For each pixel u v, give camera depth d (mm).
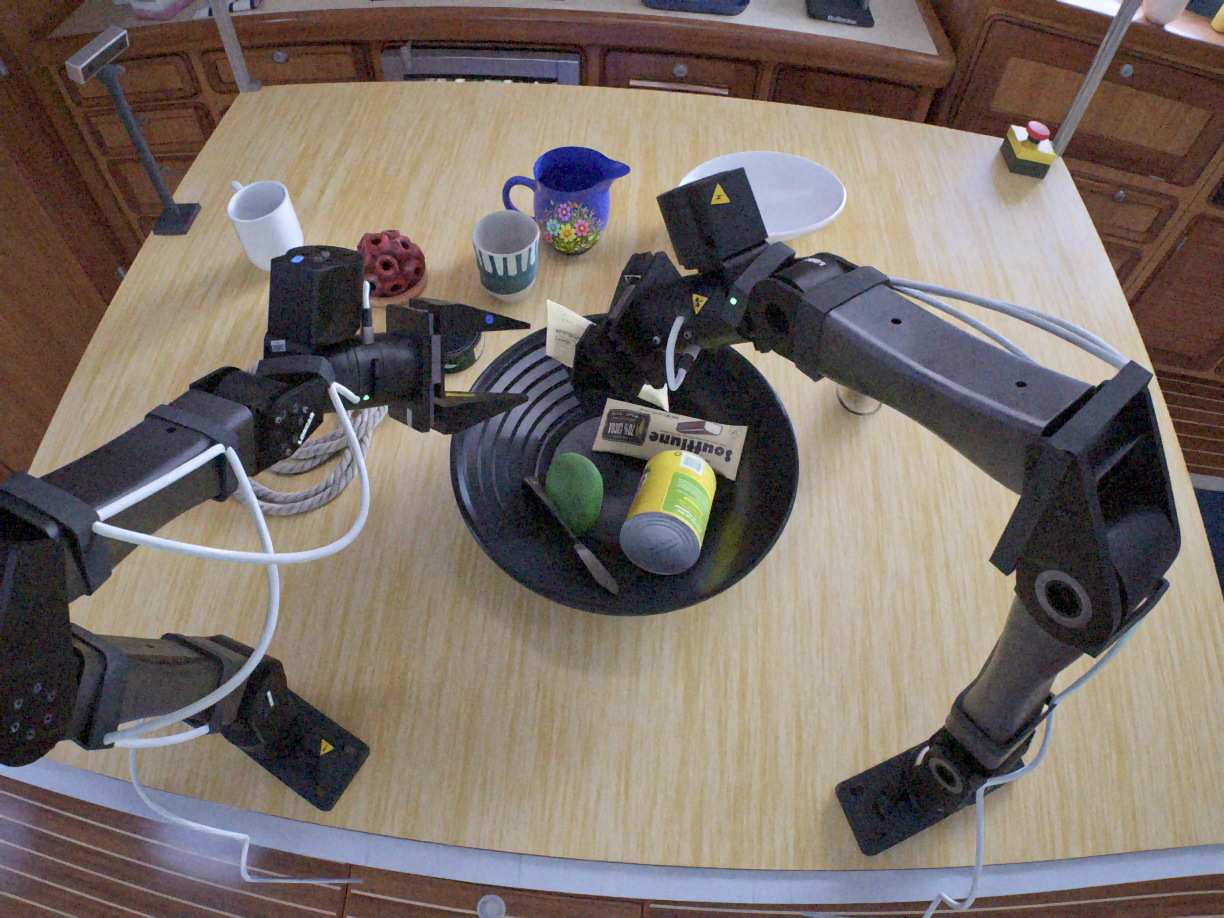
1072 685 475
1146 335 1885
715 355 826
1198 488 1858
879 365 421
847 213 1041
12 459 1535
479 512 728
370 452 822
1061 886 594
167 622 714
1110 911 1311
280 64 1402
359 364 573
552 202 892
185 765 642
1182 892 1318
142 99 1469
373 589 741
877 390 433
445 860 616
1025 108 1376
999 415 358
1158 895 1319
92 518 333
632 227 1010
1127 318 963
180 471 391
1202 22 1227
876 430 850
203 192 1053
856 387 450
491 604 737
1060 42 1223
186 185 1064
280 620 721
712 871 615
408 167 1074
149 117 1515
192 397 459
